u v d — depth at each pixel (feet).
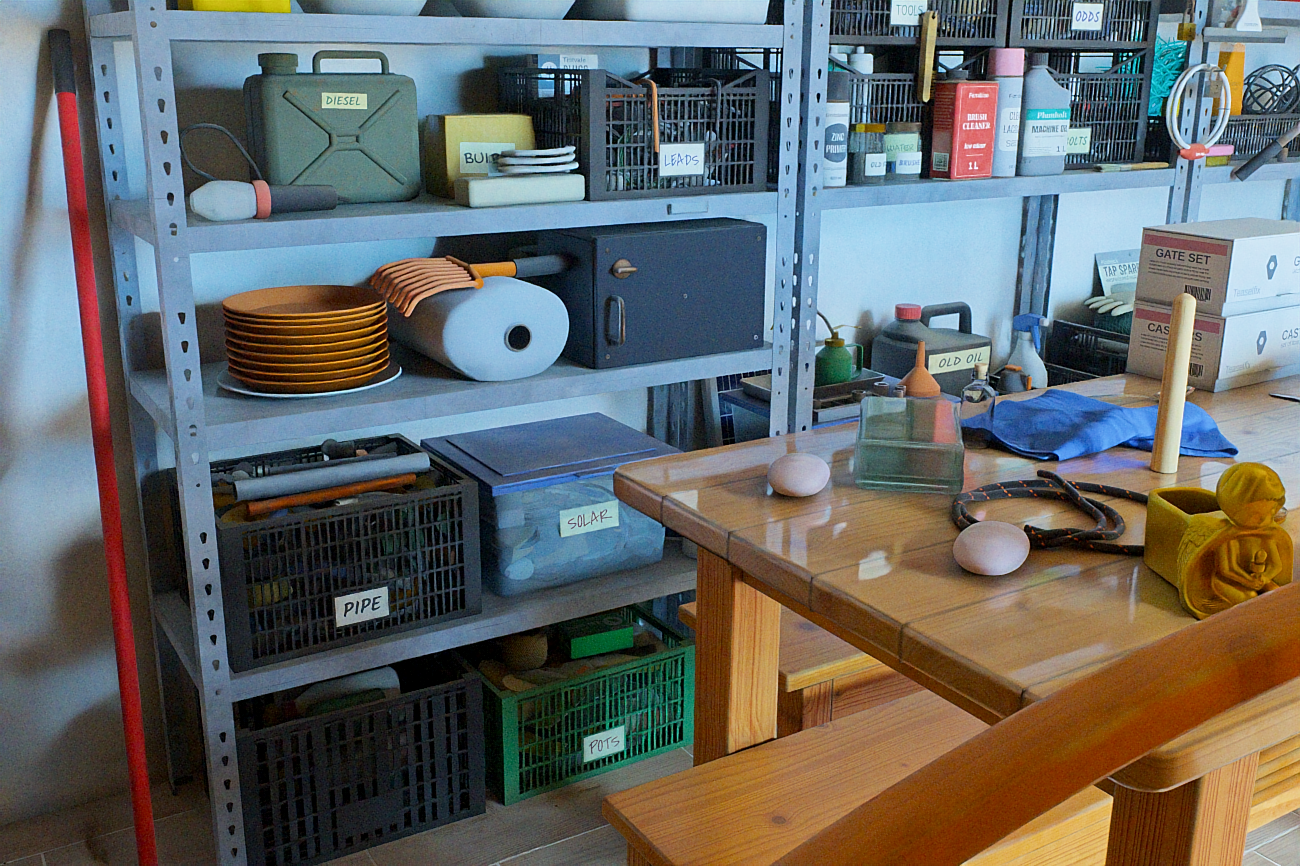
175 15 5.089
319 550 6.064
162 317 5.414
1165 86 9.775
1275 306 5.973
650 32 6.233
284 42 6.474
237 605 5.894
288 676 6.048
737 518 4.209
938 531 4.106
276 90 5.810
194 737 7.253
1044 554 3.921
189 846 6.635
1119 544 3.928
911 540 4.028
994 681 3.161
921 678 3.985
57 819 6.861
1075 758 1.901
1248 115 9.394
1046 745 1.905
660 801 4.617
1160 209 10.621
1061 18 8.043
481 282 6.211
